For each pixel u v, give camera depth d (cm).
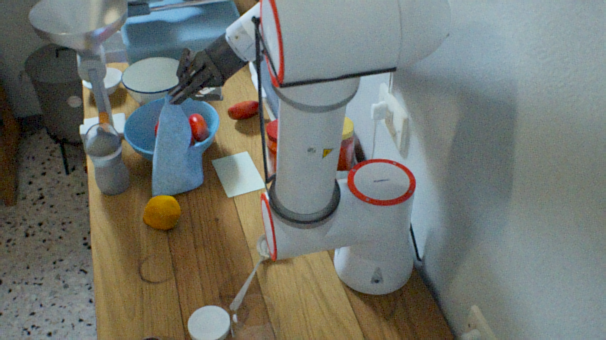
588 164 68.1
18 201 262.0
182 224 130.2
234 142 150.3
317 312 113.7
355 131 146.1
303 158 88.2
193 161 137.9
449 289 110.6
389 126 121.8
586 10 64.0
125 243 126.3
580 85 67.0
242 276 119.9
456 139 97.3
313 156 87.7
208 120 150.3
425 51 75.5
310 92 75.8
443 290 113.3
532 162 78.4
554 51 70.2
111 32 129.6
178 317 113.0
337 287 117.9
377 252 111.5
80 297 225.1
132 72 162.6
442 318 112.6
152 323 112.1
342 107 82.4
